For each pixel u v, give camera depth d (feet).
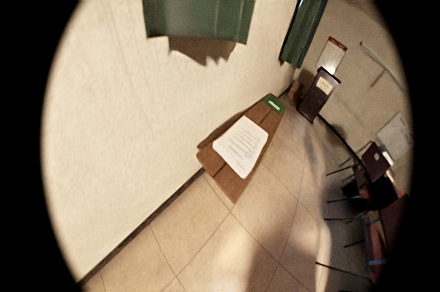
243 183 1.363
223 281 1.371
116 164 0.655
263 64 2.078
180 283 1.187
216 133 2.186
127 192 0.898
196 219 2.049
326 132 6.719
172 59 0.686
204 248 1.719
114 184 0.692
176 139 1.289
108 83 0.366
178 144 1.376
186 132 1.390
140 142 0.827
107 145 0.518
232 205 2.407
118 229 0.920
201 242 1.781
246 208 2.413
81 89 0.221
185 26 0.344
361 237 1.701
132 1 0.229
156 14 0.288
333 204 2.710
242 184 1.351
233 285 1.340
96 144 0.424
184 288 1.147
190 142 1.597
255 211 2.395
